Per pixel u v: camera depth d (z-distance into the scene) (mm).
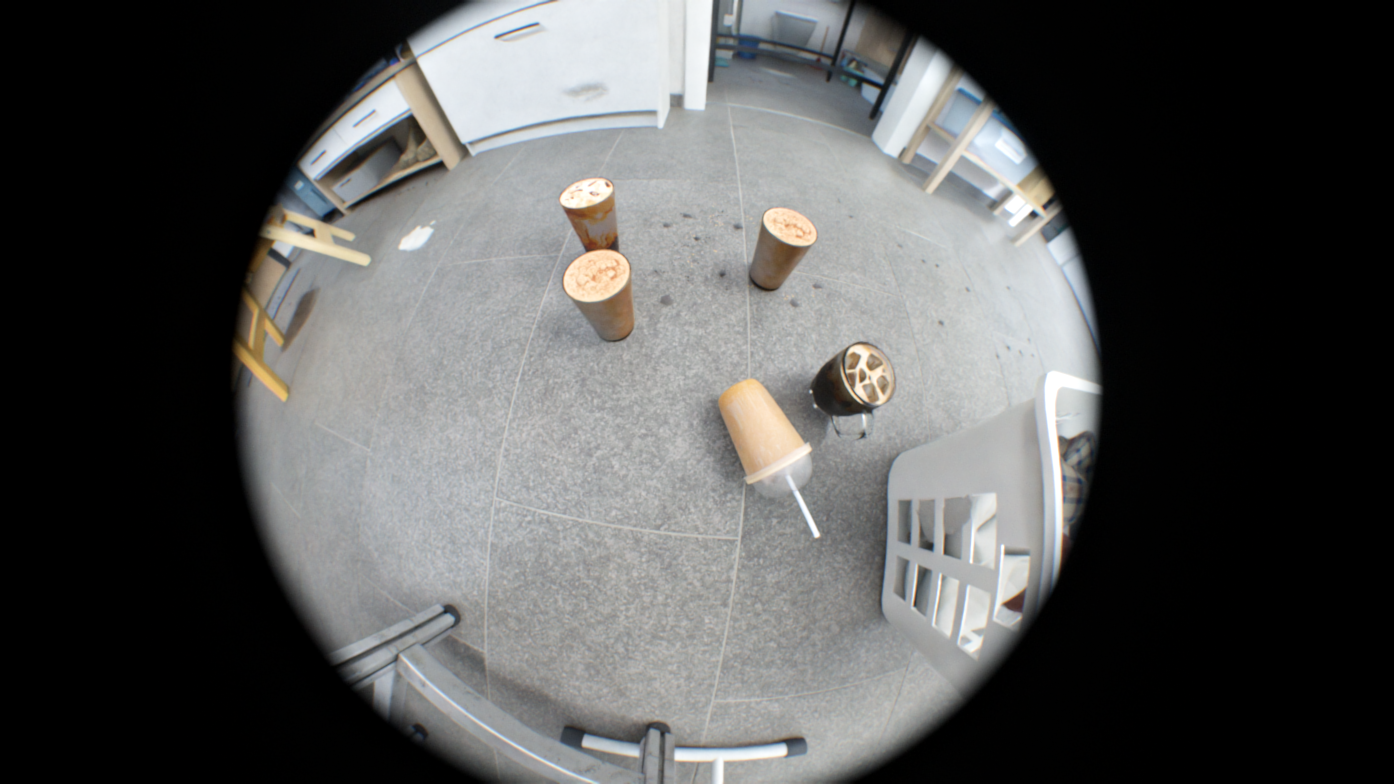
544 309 434
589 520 333
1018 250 553
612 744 199
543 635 277
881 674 226
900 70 584
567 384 391
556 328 421
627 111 612
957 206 593
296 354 456
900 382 380
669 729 217
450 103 460
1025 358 390
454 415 379
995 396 362
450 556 308
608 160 588
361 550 295
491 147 692
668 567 311
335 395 399
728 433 364
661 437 365
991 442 155
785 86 923
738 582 302
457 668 242
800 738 194
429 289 471
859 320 417
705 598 296
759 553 313
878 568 291
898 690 207
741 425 304
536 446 363
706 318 419
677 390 384
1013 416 137
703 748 206
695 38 458
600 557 316
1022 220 678
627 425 371
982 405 358
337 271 562
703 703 239
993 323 422
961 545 179
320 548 281
